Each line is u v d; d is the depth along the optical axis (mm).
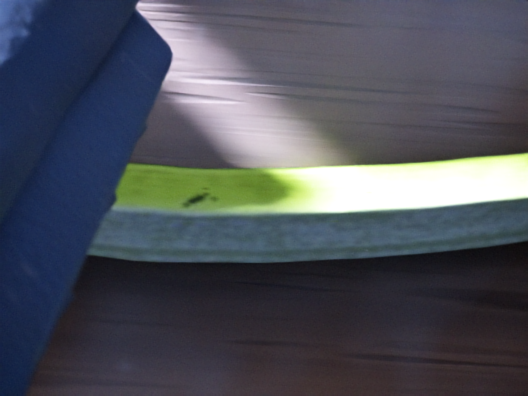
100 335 107
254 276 109
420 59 113
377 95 112
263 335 108
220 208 100
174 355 107
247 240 102
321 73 112
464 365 110
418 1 114
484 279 111
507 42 114
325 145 111
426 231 104
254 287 109
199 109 110
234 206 101
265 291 109
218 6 112
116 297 107
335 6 113
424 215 103
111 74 52
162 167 103
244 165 110
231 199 101
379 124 112
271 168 105
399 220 103
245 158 110
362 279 110
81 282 107
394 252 104
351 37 113
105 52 51
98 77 50
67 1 51
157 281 108
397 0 113
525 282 111
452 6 114
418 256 111
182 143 110
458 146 112
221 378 107
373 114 112
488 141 113
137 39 58
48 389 106
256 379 108
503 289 111
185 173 103
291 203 102
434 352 110
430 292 110
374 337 109
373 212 102
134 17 59
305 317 109
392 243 104
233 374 108
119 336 107
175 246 101
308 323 109
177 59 111
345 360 109
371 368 109
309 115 111
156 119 110
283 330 109
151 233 101
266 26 112
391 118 112
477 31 114
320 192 103
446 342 110
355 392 108
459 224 104
